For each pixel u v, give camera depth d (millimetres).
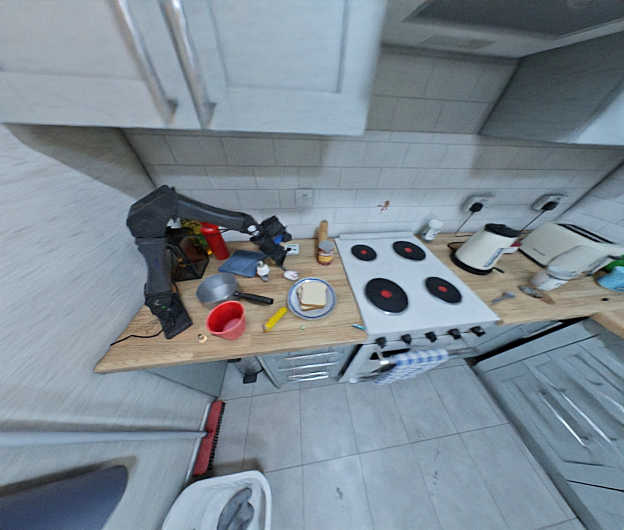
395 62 534
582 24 371
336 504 801
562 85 484
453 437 987
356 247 913
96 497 379
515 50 503
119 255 539
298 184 759
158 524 627
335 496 818
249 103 333
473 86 598
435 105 622
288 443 945
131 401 552
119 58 282
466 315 623
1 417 315
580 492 751
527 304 674
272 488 829
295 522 762
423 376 1218
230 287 678
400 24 397
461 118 661
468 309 643
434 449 948
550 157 819
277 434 970
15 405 331
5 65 273
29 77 279
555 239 811
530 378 897
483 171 826
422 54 529
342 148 682
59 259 403
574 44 460
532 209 1039
